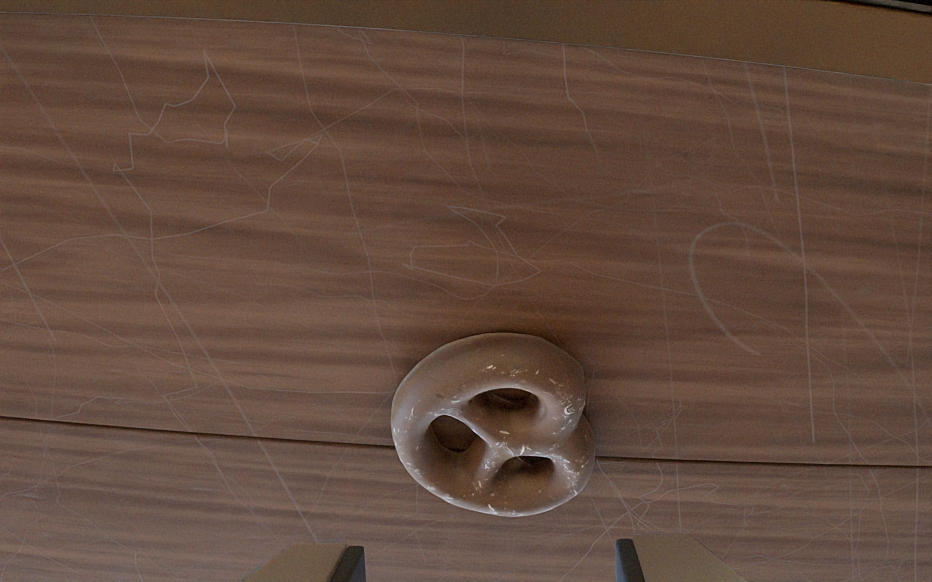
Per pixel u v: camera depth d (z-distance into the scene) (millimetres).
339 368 222
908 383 227
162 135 188
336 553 140
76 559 262
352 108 185
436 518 251
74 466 240
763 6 172
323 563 136
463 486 234
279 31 176
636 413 231
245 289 209
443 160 192
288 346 218
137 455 238
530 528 254
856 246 204
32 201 196
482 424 223
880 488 249
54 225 199
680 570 127
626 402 229
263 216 199
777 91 183
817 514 254
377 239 202
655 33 175
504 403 227
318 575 131
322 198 196
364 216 199
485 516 251
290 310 212
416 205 198
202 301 211
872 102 185
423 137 189
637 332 217
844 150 191
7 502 249
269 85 182
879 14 173
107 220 199
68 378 223
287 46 178
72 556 261
